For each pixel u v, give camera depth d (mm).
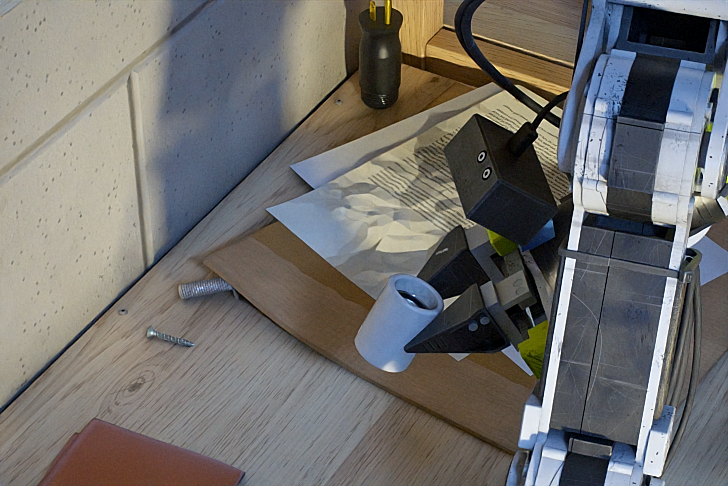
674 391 989
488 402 1265
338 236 1402
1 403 1264
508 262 1108
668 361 919
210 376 1289
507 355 1301
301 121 1533
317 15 1495
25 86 1166
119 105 1273
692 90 872
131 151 1307
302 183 1462
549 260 1084
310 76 1520
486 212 1035
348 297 1347
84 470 1207
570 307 924
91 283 1318
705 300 1349
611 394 929
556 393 936
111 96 1260
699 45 1053
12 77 1151
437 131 1508
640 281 912
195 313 1341
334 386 1282
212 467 1211
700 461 1228
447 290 1138
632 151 866
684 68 888
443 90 1564
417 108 1543
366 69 1516
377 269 1373
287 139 1508
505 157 1049
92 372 1292
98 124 1257
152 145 1330
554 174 1465
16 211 1203
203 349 1311
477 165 1045
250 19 1398
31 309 1258
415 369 1290
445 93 1553
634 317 917
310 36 1496
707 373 1293
